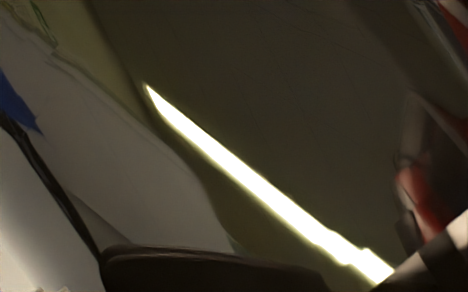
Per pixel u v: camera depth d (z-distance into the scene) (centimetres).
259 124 8.3
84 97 8.8
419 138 8.1
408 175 8.0
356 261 8.1
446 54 8.2
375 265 8.1
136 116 8.6
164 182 8.6
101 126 8.8
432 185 8.0
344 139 8.1
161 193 8.7
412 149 8.1
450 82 8.2
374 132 8.1
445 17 8.3
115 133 8.8
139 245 8.9
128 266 9.1
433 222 8.0
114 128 8.8
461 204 8.0
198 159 8.5
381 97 8.2
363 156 8.1
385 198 8.1
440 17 8.3
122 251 9.1
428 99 8.1
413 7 8.3
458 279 8.0
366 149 8.1
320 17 8.3
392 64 8.2
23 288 26.5
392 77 8.2
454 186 8.0
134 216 8.9
